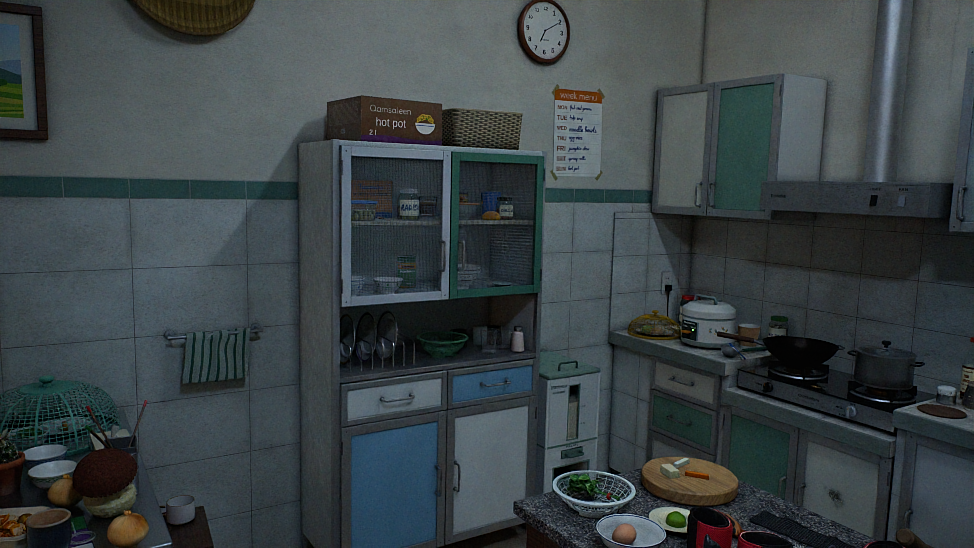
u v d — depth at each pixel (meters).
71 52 2.360
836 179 3.300
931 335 2.965
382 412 2.664
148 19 2.468
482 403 2.895
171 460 2.678
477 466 2.925
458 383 2.828
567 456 3.166
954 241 2.874
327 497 2.674
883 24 2.867
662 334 3.629
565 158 3.501
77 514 1.744
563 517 1.640
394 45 2.960
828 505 2.782
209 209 2.645
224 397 2.755
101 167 2.445
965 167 2.525
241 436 2.808
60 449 2.034
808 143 3.283
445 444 2.822
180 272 2.617
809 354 2.978
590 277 3.674
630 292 3.825
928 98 2.945
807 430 2.813
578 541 1.531
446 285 2.739
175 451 2.682
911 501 2.512
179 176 2.580
